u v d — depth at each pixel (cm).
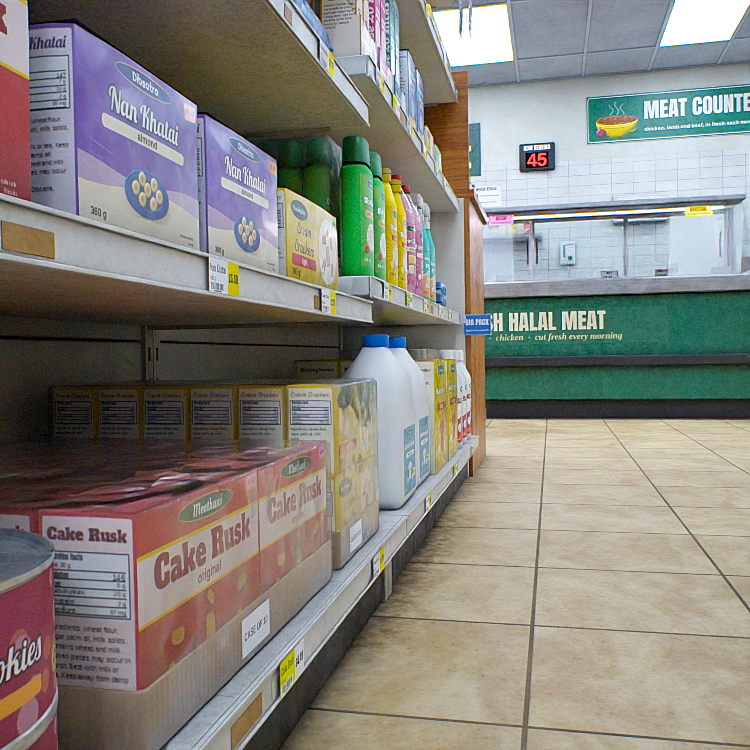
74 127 48.9
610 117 763.2
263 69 97.7
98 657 48.6
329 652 92.0
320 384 91.4
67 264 45.5
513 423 429.3
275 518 71.1
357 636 106.3
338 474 92.4
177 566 52.8
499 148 787.6
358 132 154.2
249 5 79.9
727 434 355.7
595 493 211.6
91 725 48.4
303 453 79.1
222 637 58.7
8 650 34.4
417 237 177.1
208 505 57.6
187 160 63.7
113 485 58.6
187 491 55.1
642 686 89.0
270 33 86.9
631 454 291.3
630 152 760.7
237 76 100.0
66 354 108.7
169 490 55.7
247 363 173.3
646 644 101.8
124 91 54.2
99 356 116.6
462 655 99.0
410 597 123.1
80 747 48.6
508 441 341.1
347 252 125.3
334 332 243.0
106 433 97.0
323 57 96.5
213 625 58.1
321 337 229.2
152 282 54.6
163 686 50.0
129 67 54.9
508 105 784.8
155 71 97.8
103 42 51.9
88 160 50.0
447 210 238.7
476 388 258.4
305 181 127.8
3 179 43.6
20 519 49.8
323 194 127.3
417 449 144.0
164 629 51.0
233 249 72.7
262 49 91.4
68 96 48.9
